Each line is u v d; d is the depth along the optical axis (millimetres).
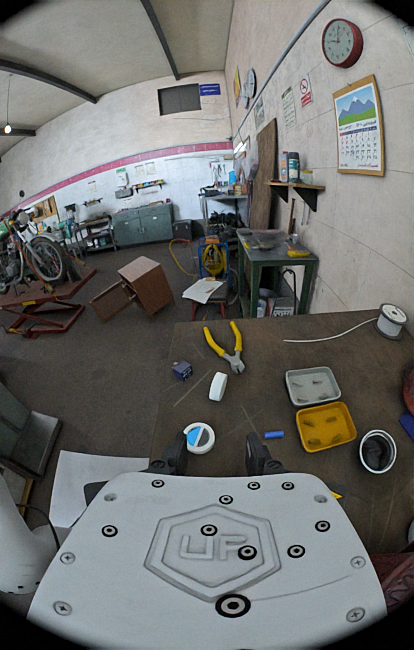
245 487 63
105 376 1484
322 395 314
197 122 3191
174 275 2910
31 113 1888
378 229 500
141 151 3579
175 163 3772
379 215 475
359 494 159
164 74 2317
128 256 4013
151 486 64
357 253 656
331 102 447
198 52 1609
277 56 577
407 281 403
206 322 540
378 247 520
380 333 414
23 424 1032
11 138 2347
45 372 1522
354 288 710
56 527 114
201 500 56
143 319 2085
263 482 65
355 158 478
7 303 1790
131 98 2720
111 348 1755
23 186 3666
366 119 321
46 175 3625
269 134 1259
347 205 650
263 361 412
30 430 949
